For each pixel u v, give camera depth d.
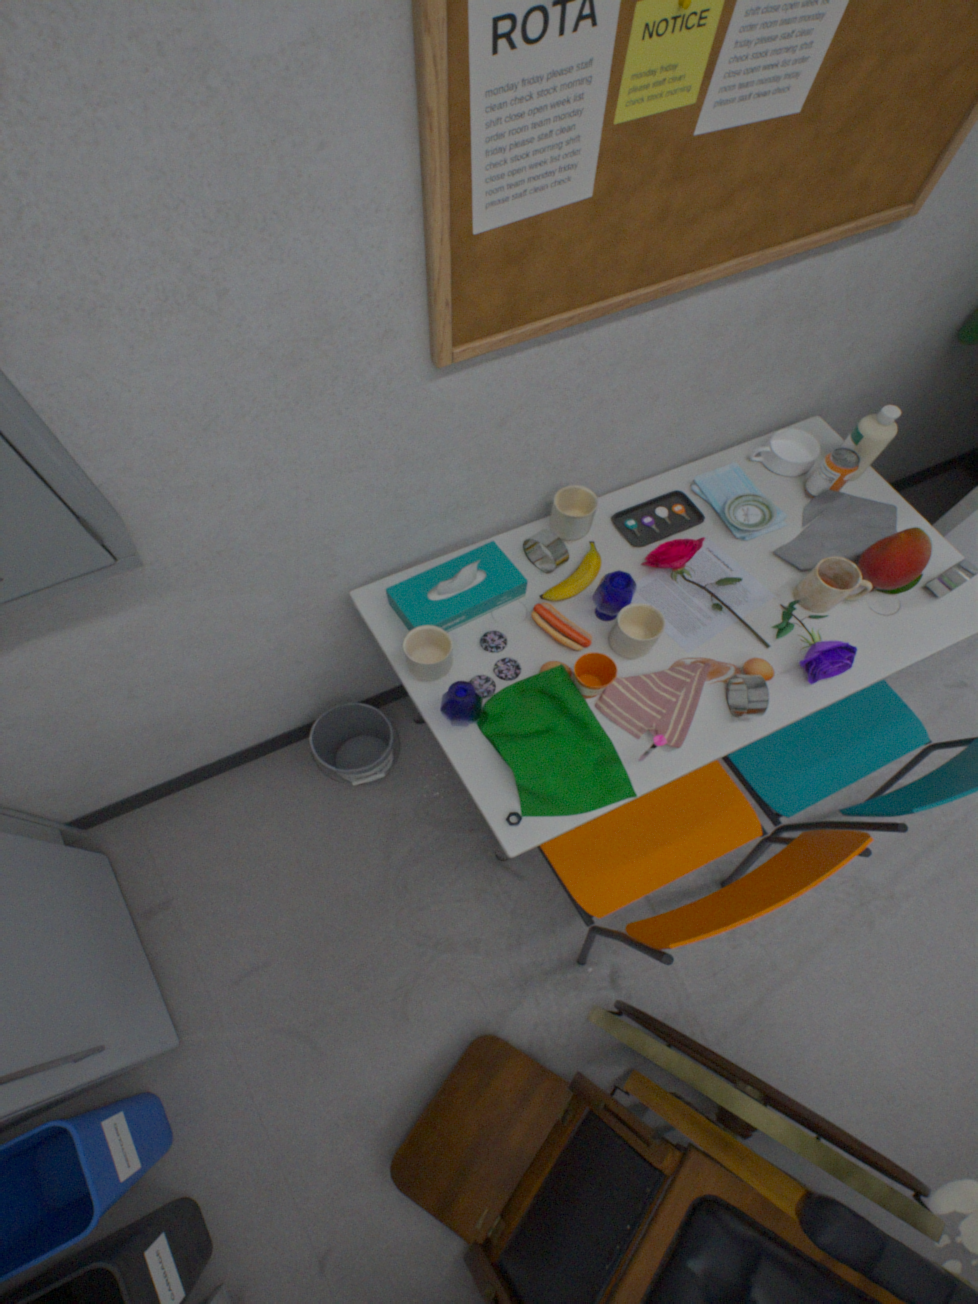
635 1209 1.231
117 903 1.683
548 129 0.697
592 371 1.087
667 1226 1.186
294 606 1.318
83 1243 1.490
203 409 0.828
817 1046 1.686
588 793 1.169
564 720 1.213
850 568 1.275
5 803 1.509
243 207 0.648
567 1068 1.651
